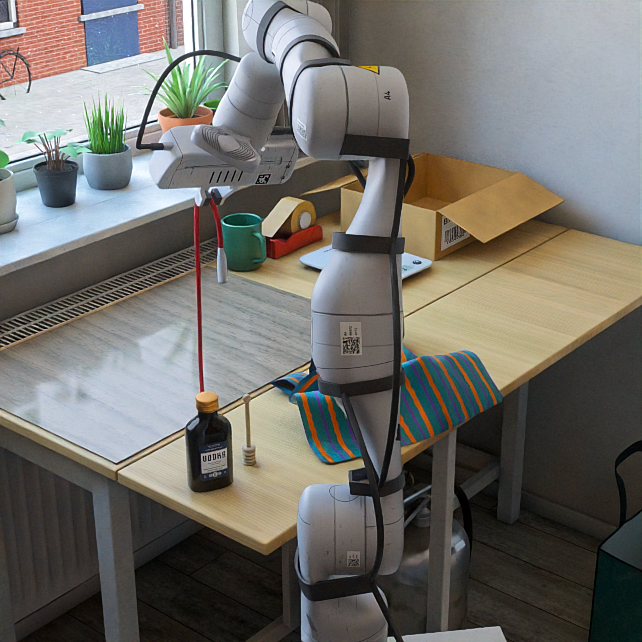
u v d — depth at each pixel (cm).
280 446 190.5
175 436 193.3
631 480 288.5
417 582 225.7
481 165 281.7
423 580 225.5
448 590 218.0
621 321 276.9
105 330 227.5
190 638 266.1
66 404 202.1
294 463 186.0
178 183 165.6
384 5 290.5
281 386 206.1
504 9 270.9
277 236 267.6
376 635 133.0
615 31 256.2
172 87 273.0
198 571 287.7
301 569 130.6
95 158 255.8
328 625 130.8
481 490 317.2
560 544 296.7
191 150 161.3
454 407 194.8
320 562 127.7
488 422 310.1
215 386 207.5
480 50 277.9
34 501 242.6
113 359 216.8
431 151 295.1
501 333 226.6
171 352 219.2
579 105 266.7
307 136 123.0
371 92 122.4
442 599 217.3
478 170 282.6
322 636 132.1
